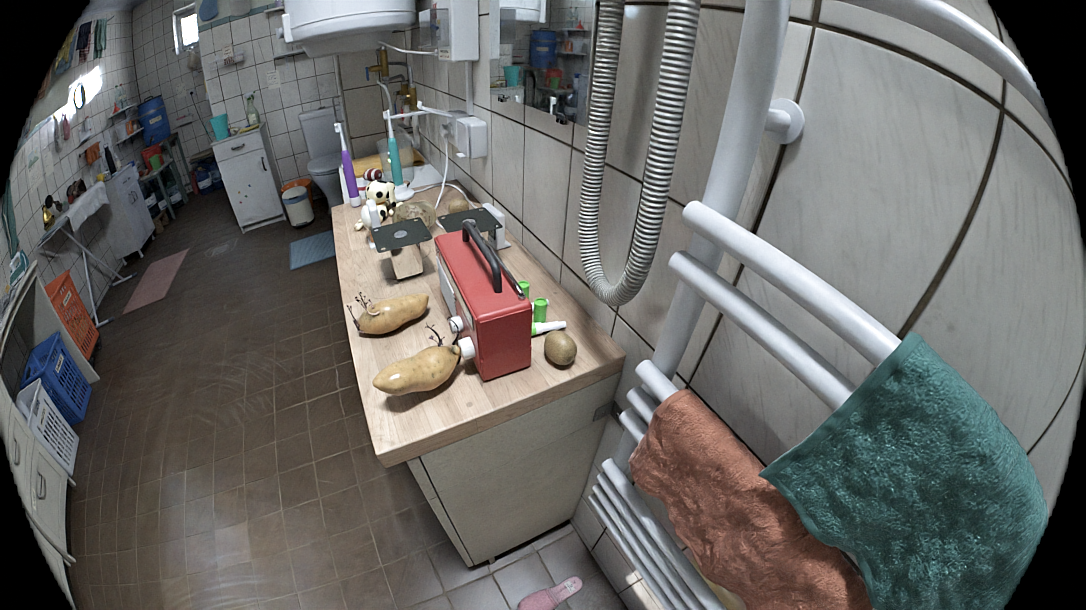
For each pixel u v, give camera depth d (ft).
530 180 2.191
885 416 0.503
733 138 0.724
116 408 3.851
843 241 0.766
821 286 0.615
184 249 7.682
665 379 1.191
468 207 2.808
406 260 2.127
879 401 0.509
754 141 0.712
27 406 2.205
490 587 3.071
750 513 0.876
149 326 5.386
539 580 3.146
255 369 4.889
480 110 2.527
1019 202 0.310
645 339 1.673
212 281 6.573
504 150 2.380
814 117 0.719
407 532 3.425
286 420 4.294
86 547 1.951
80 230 4.603
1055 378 0.247
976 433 0.331
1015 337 0.379
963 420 0.356
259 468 3.721
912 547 0.442
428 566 3.178
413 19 2.896
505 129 2.269
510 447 1.826
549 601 2.868
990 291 0.434
